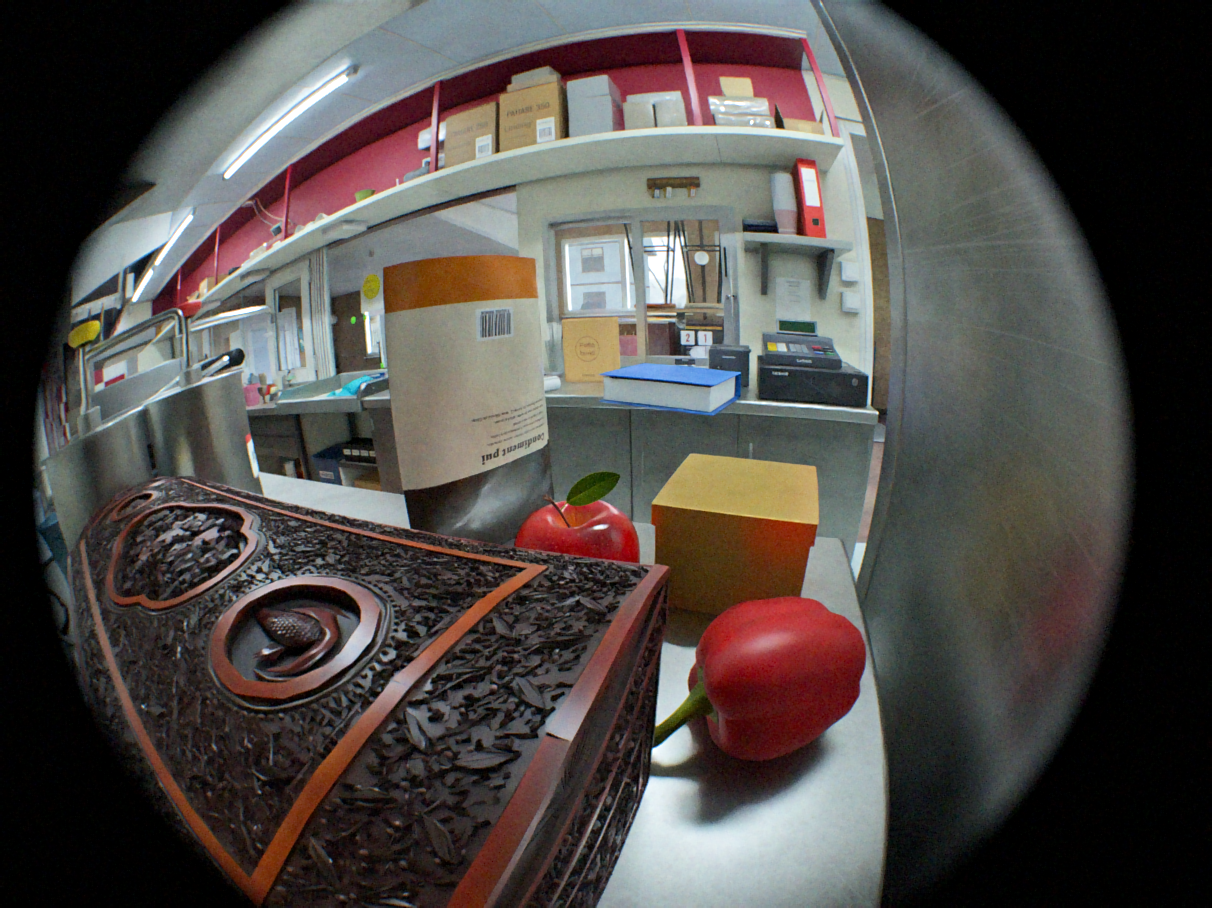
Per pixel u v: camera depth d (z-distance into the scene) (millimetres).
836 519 1284
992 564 145
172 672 53
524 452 371
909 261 254
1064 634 64
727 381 1195
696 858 122
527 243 1887
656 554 289
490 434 333
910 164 191
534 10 870
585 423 1465
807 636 155
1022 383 119
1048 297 80
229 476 336
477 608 87
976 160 98
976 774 87
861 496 1231
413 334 276
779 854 113
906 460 300
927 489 252
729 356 1441
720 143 1249
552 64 1372
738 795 152
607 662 70
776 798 144
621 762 101
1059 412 87
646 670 112
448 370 291
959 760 110
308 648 74
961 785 94
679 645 260
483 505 358
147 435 326
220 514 138
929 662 196
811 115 1243
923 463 262
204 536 115
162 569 90
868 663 214
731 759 173
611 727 78
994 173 87
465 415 312
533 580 105
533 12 885
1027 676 82
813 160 1136
